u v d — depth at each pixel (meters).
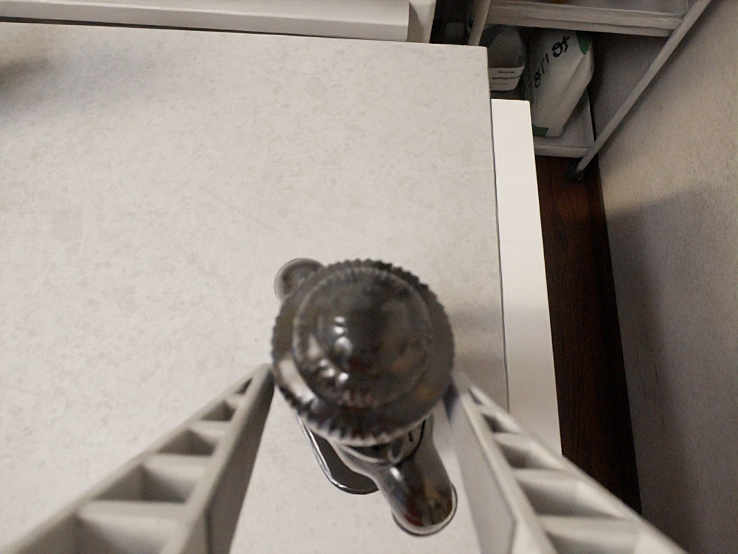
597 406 1.081
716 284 0.791
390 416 0.121
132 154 0.358
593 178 1.241
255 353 0.310
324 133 0.370
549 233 1.228
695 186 0.858
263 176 0.355
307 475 0.286
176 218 0.341
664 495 0.888
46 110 0.369
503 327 0.323
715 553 0.752
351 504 0.281
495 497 0.094
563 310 1.157
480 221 0.348
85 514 0.078
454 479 0.288
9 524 0.271
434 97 0.385
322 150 0.364
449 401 0.140
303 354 0.116
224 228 0.339
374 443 0.127
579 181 1.284
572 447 1.049
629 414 1.018
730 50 0.789
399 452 0.140
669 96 0.950
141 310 0.317
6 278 0.321
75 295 0.319
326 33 0.550
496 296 0.328
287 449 0.290
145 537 0.079
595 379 1.102
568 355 1.120
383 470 0.170
